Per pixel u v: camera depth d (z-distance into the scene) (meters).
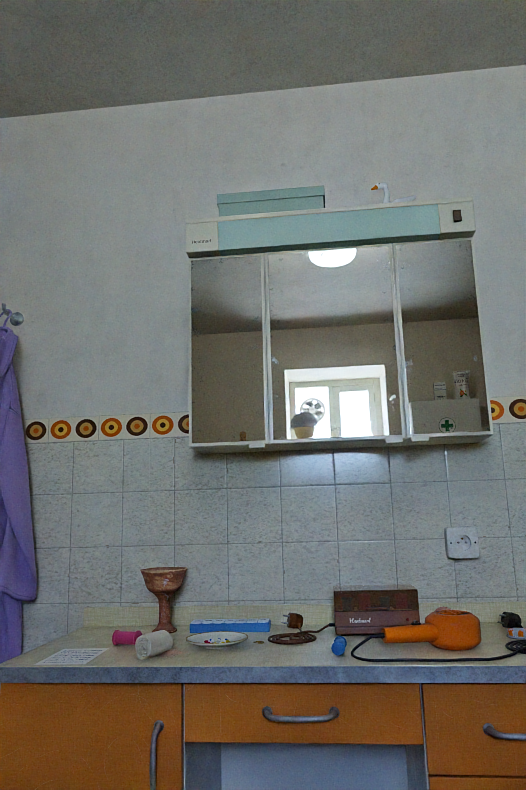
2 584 1.537
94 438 1.730
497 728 1.095
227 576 1.614
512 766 1.081
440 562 1.562
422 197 1.769
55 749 1.173
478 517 1.572
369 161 1.810
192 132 1.896
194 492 1.668
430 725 1.108
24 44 1.684
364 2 1.577
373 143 1.820
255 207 1.648
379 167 1.803
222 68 1.794
